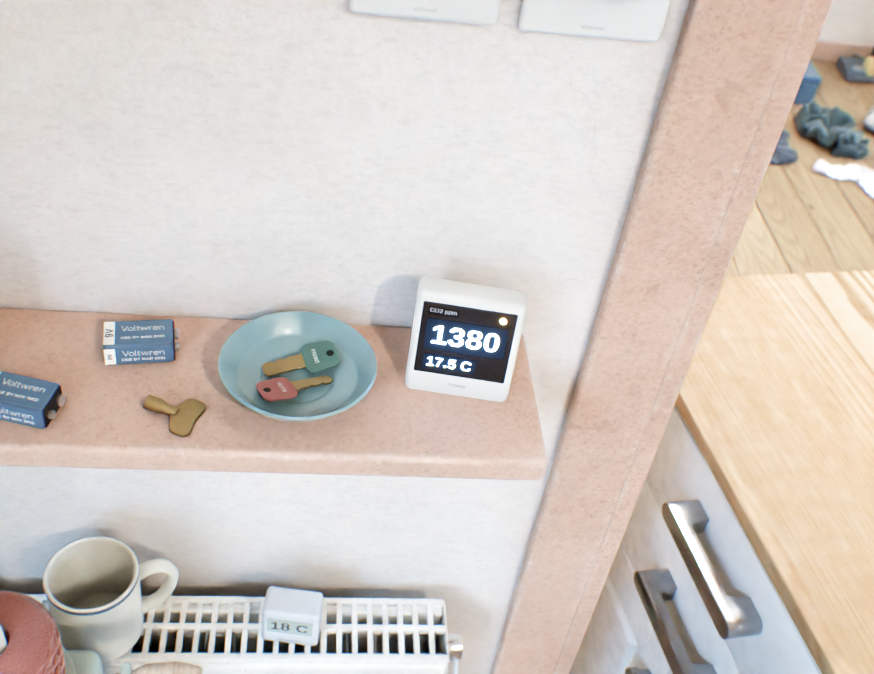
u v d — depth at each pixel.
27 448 0.654
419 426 0.707
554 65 0.646
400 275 0.751
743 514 1.048
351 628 0.938
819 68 3.721
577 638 1.075
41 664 0.680
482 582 1.018
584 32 0.622
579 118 0.673
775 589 1.003
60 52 0.620
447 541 0.969
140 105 0.646
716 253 0.741
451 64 0.641
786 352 1.245
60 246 0.714
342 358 0.732
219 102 0.649
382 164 0.687
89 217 0.700
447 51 0.635
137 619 0.883
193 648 0.905
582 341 0.808
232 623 0.928
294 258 0.735
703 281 0.758
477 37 0.630
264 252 0.729
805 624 0.953
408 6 0.604
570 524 0.940
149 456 0.665
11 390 0.662
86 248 0.717
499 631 1.079
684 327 0.788
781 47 0.632
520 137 0.680
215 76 0.636
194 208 0.701
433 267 0.748
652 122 0.679
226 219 0.708
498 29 0.628
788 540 1.022
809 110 3.329
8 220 0.697
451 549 0.978
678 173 0.690
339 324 0.741
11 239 0.708
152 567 0.875
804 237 2.880
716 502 1.098
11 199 0.686
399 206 0.710
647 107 0.671
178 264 0.731
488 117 0.668
